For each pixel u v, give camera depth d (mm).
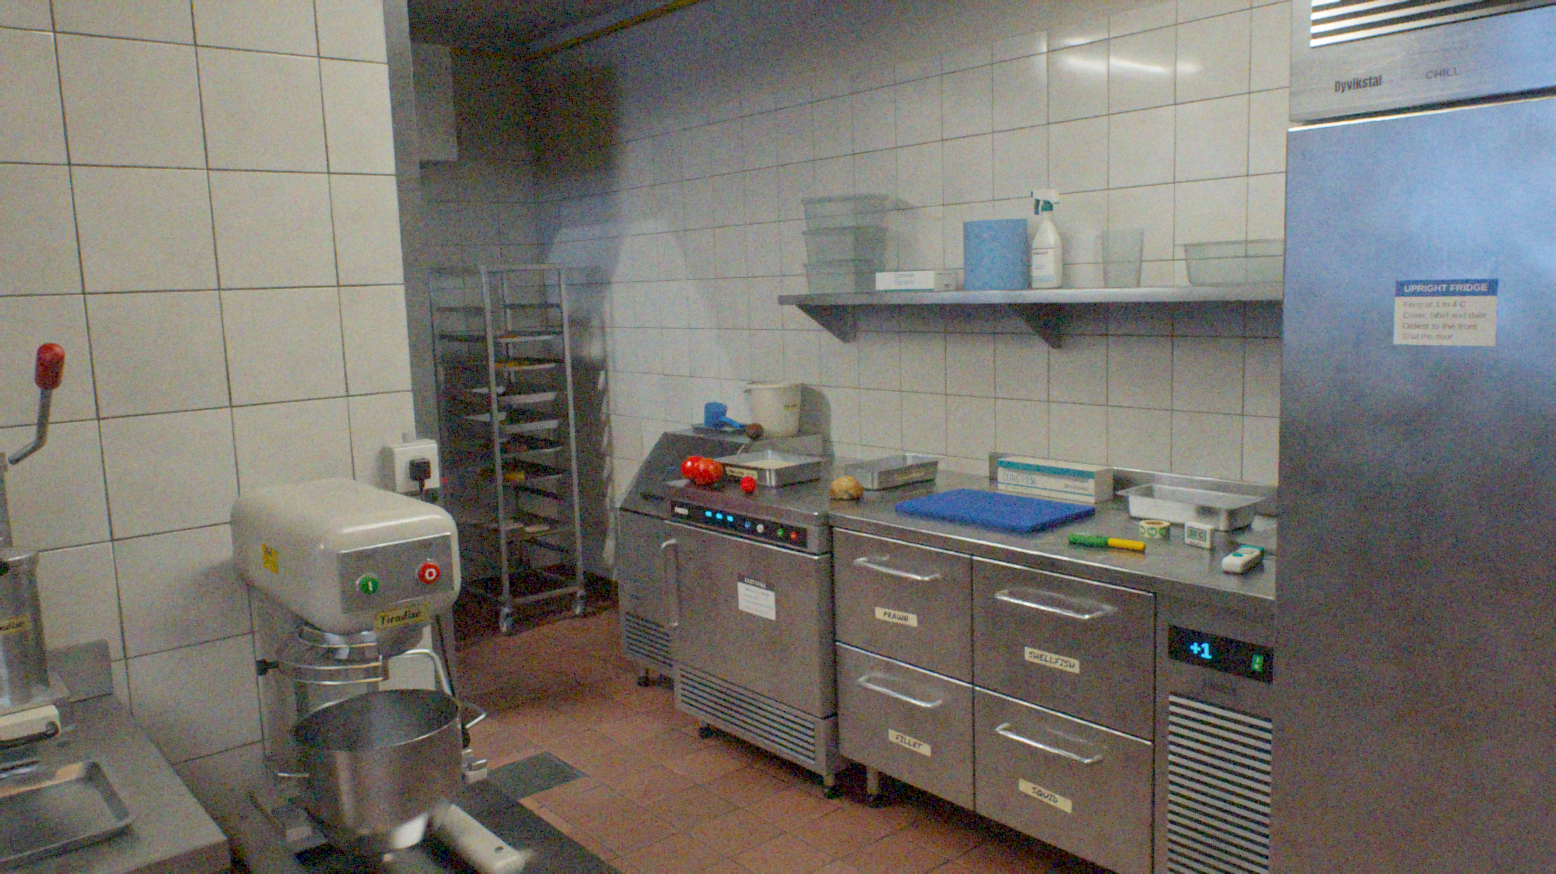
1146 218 3103
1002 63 3410
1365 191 1903
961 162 3571
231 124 1950
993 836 3080
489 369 4837
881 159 3832
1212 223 2959
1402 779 1964
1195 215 2993
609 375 5307
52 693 1493
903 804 3283
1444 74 1802
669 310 4877
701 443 4148
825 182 4051
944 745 2929
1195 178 2981
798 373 4279
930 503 3125
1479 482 1820
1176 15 2974
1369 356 1928
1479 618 1843
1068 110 3252
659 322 4944
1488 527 1818
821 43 3988
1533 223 1724
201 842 1354
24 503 1800
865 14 3813
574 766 3630
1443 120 1802
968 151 3545
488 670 4573
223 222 1954
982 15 3446
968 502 3120
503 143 5486
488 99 5419
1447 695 1893
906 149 3741
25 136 1763
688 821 3225
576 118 5277
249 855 1870
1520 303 1749
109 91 1830
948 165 3612
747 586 3413
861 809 3261
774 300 4338
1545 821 1802
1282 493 2071
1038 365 3432
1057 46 3257
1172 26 2983
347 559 1615
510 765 3649
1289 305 2023
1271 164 2824
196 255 1931
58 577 1838
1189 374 3056
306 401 2068
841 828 3152
